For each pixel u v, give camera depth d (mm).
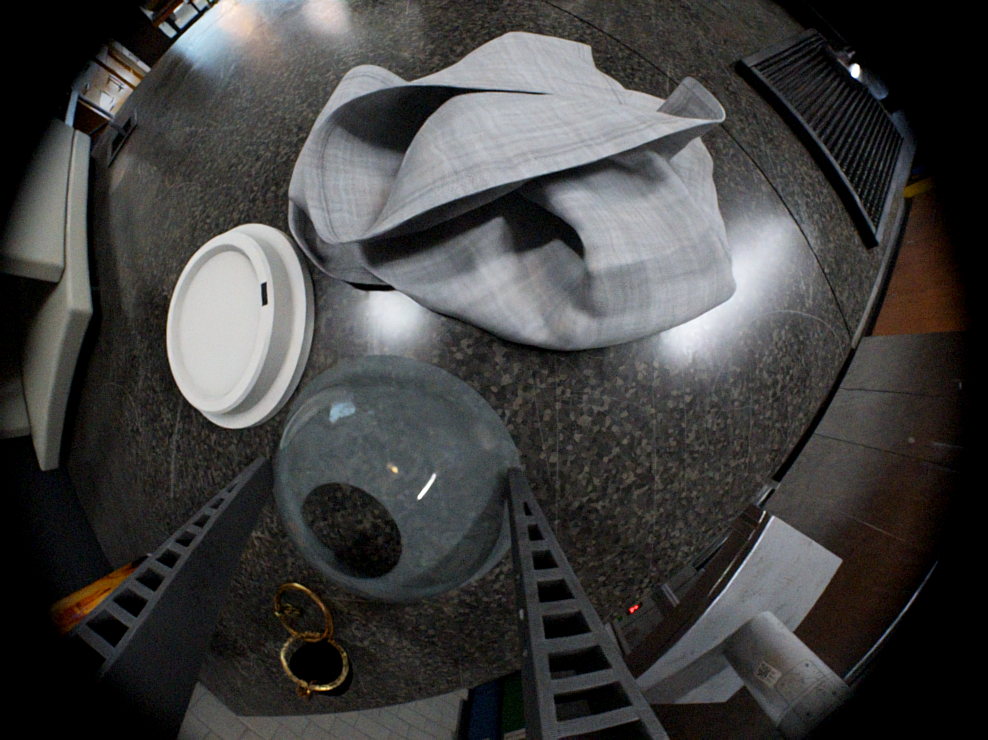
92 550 140
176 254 125
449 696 961
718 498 110
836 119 83
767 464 108
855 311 100
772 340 107
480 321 105
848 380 788
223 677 137
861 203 86
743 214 106
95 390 137
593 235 77
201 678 141
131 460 133
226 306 107
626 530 113
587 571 114
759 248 106
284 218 120
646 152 81
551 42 95
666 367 111
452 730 770
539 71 91
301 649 103
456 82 79
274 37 120
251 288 106
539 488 115
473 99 76
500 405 115
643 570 113
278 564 124
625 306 86
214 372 108
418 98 104
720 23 98
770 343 107
